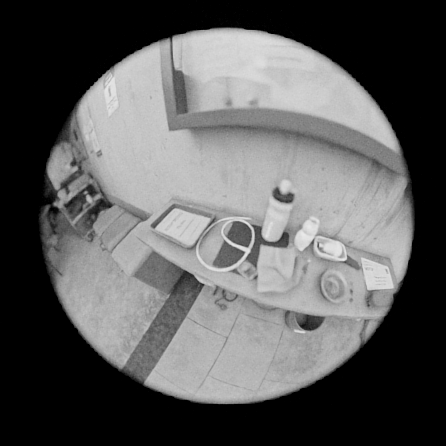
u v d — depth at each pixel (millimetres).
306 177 319
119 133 502
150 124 401
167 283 905
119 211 953
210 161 428
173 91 214
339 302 232
